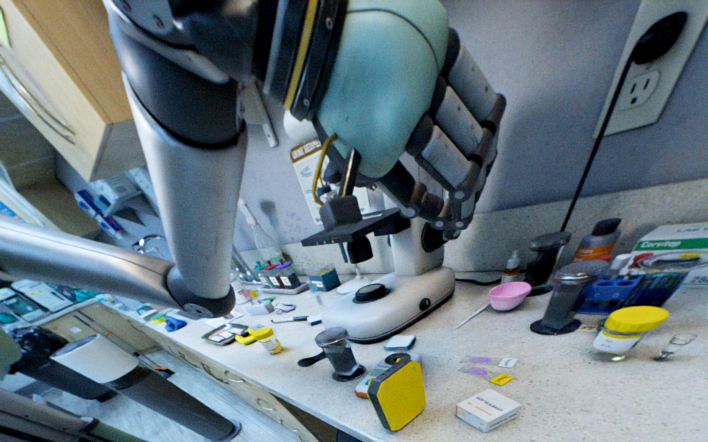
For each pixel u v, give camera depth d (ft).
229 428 5.898
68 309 9.989
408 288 1.581
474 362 1.248
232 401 7.075
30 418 1.589
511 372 1.142
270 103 1.902
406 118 0.477
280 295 2.997
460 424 1.026
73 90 1.731
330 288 2.593
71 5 1.524
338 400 1.349
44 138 4.372
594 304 1.283
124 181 4.042
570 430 0.881
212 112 0.555
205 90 0.523
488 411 0.920
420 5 0.404
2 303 9.438
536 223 1.510
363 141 0.519
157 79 0.503
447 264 2.044
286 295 2.929
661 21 0.882
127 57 0.490
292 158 2.149
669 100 1.007
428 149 0.524
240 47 0.410
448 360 1.322
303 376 1.613
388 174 0.667
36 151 4.681
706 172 1.085
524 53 1.112
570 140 1.227
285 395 1.531
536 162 1.350
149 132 0.600
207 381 8.397
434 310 1.724
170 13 0.383
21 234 1.055
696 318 1.060
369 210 2.114
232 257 4.091
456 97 0.497
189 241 0.908
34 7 1.467
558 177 1.347
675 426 0.795
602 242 1.258
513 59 1.140
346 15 0.409
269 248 2.982
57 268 1.135
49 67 1.686
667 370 0.934
